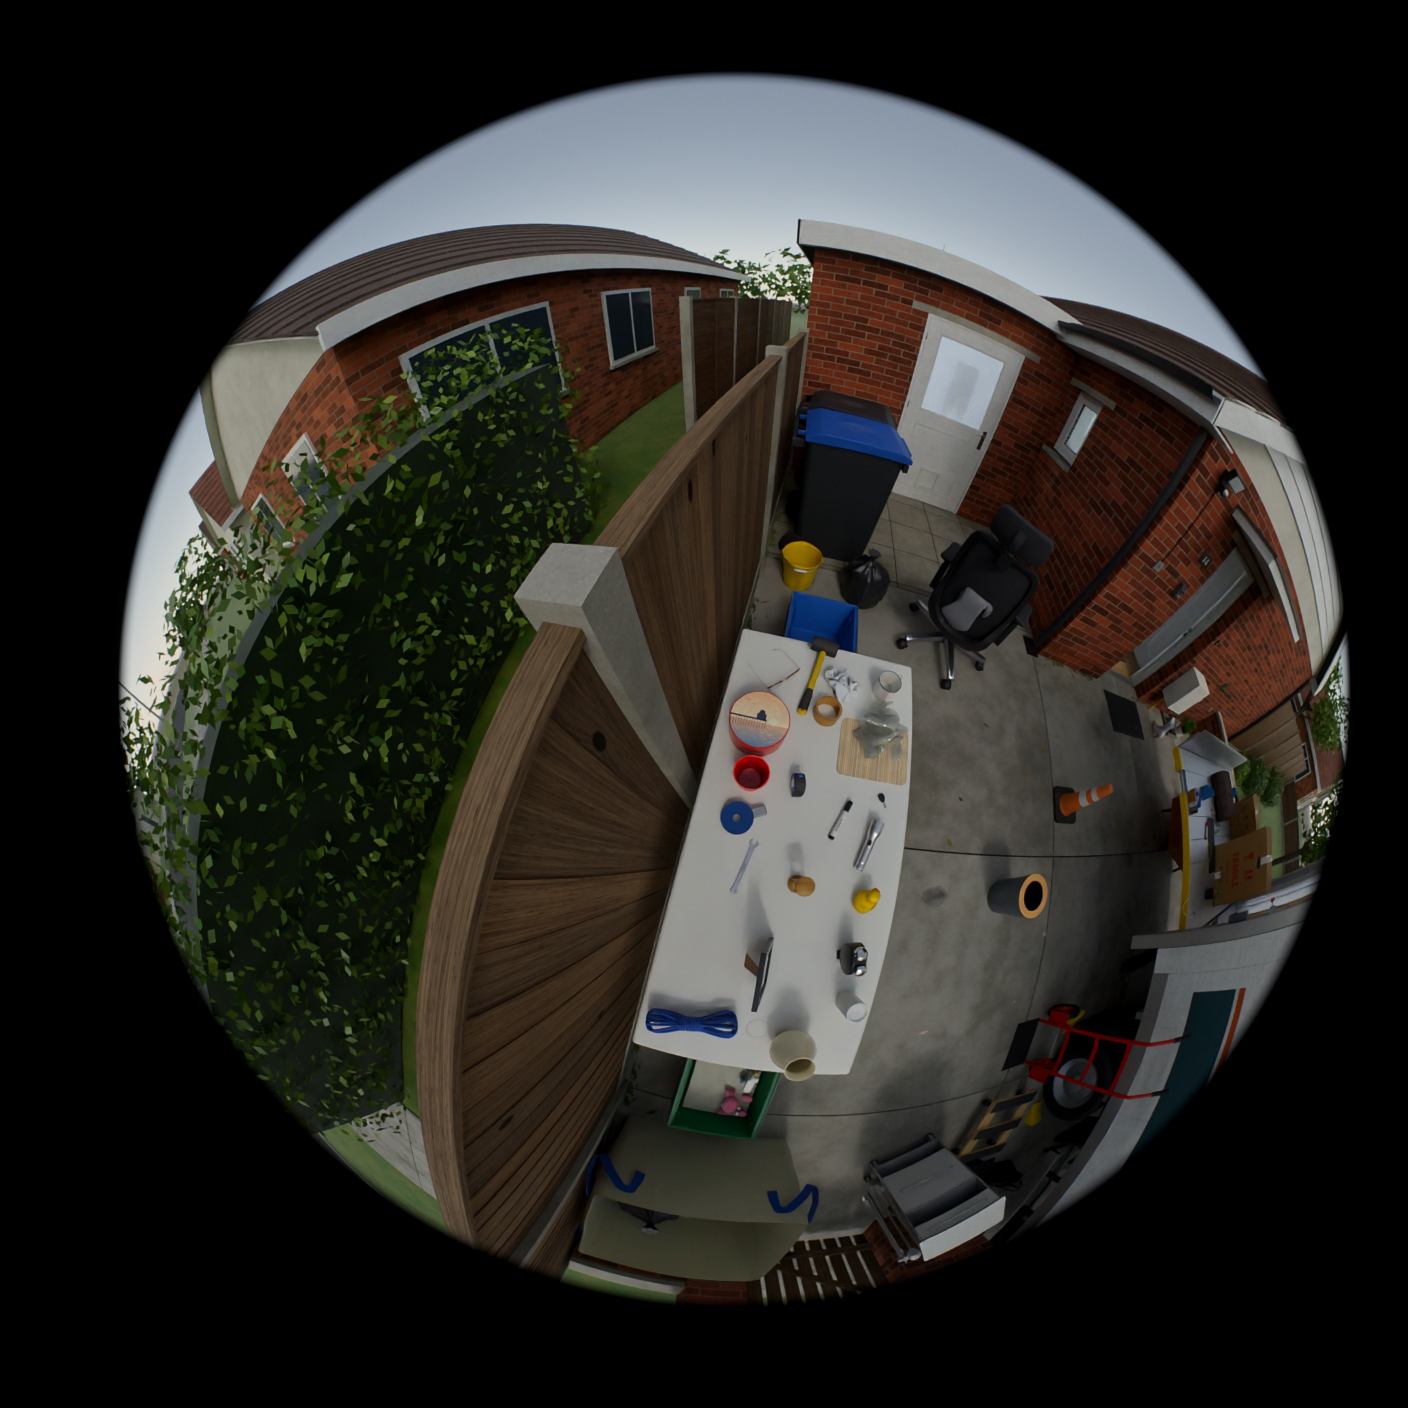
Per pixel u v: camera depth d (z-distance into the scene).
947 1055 1.002
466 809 0.263
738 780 1.073
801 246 1.215
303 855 0.607
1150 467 0.794
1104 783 1.730
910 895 1.518
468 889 0.228
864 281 1.356
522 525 1.943
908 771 1.097
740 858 0.971
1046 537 1.021
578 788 0.454
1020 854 1.567
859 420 1.871
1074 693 2.110
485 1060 0.190
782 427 1.897
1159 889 1.175
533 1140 0.201
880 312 1.580
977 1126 0.561
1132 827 1.520
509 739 0.299
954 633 1.824
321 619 0.709
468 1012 0.195
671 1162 0.531
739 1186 0.409
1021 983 1.156
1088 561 1.624
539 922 0.365
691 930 0.866
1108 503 1.304
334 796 0.857
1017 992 1.130
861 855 0.950
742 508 1.240
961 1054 0.986
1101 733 1.934
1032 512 2.318
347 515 0.724
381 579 1.027
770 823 1.022
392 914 1.116
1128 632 1.615
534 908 0.352
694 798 1.446
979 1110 0.686
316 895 0.620
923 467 2.810
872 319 1.664
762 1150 0.691
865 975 0.790
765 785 1.077
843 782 1.082
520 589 0.336
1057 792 1.713
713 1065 0.997
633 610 0.454
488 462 1.387
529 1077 0.272
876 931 0.857
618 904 0.719
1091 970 1.049
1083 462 1.472
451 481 1.243
